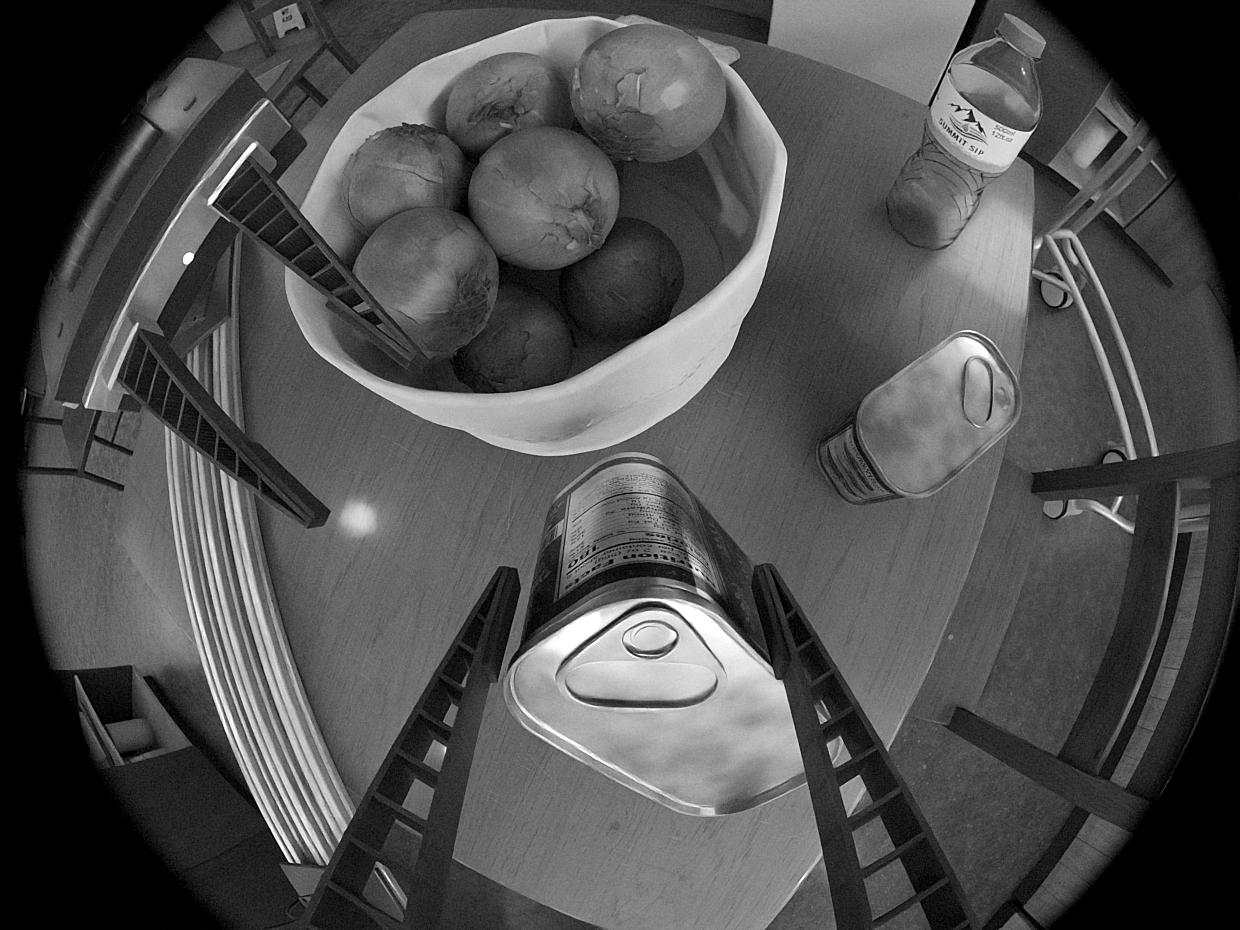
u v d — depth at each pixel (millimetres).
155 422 349
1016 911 681
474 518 303
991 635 527
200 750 1012
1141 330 981
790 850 253
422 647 294
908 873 58
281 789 265
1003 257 298
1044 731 866
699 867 257
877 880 854
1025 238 299
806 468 290
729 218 306
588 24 207
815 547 283
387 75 387
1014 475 554
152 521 333
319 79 1440
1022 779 851
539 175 182
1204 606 211
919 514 279
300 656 300
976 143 187
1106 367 726
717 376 303
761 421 296
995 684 908
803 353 300
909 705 262
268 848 811
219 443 102
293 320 342
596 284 243
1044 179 1082
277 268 355
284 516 317
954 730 498
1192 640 215
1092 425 967
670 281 253
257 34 784
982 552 545
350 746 287
